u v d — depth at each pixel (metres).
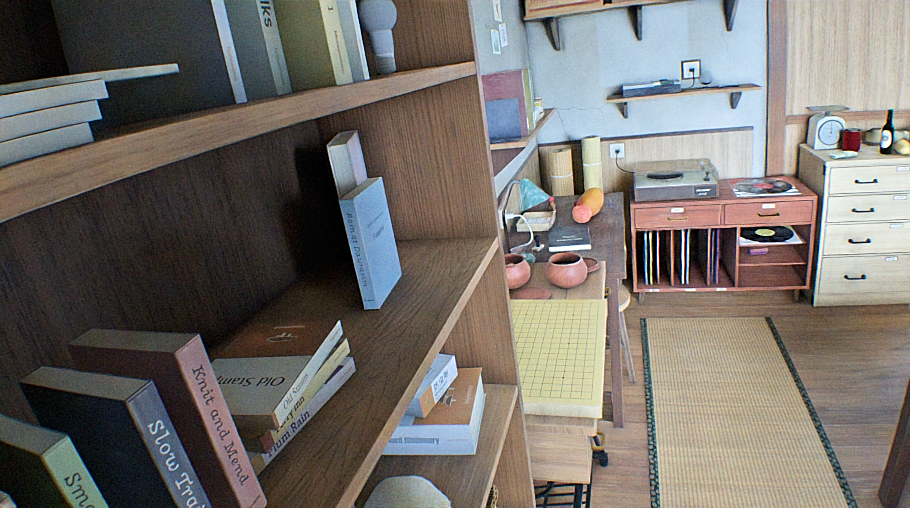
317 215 0.849
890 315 2.402
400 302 0.658
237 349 0.498
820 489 1.561
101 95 0.221
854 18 2.457
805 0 2.494
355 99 0.408
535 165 3.064
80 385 0.269
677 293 2.975
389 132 0.827
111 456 0.276
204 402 0.313
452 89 0.775
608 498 1.702
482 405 0.900
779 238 2.641
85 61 0.425
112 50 0.412
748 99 2.774
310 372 0.459
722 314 2.688
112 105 0.434
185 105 0.412
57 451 0.219
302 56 0.462
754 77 2.724
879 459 1.618
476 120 0.783
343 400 0.476
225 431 0.329
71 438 0.284
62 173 0.182
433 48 0.760
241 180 0.680
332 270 0.801
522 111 1.802
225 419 0.330
